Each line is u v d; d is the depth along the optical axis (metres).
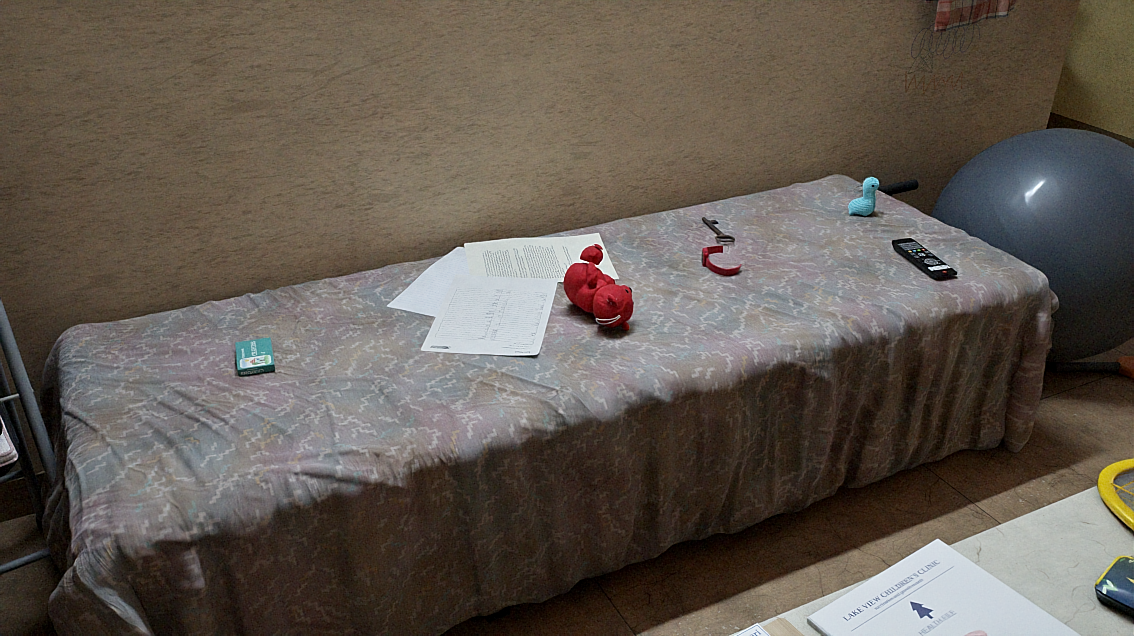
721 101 2.312
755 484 1.857
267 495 1.410
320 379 1.663
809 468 1.892
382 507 1.481
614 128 2.211
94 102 1.709
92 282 1.843
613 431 1.632
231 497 1.395
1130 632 1.176
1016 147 2.334
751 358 1.746
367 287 1.953
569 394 1.621
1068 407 2.344
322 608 1.532
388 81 1.927
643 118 2.234
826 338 1.809
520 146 2.123
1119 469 1.421
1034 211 2.214
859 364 1.859
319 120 1.899
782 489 1.895
